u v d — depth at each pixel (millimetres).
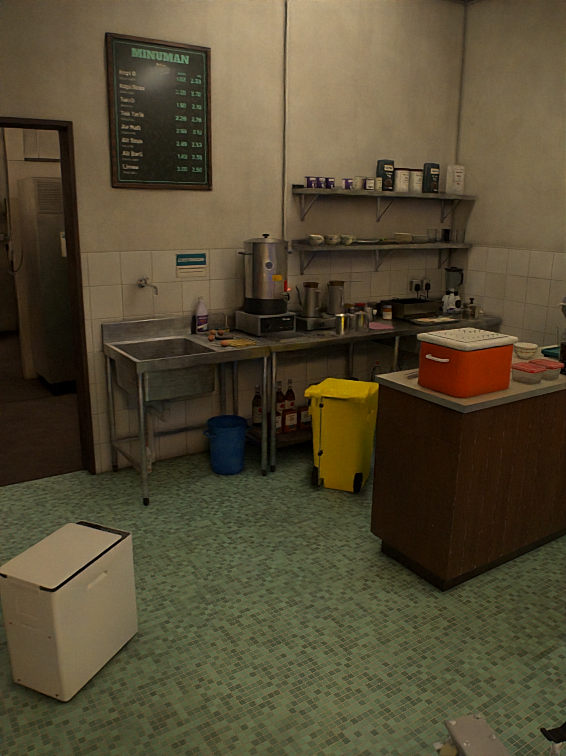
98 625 2195
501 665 2290
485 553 2813
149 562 2958
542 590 2761
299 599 2690
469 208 5019
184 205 3871
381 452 2955
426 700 2120
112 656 2296
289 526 3325
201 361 3505
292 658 2325
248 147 4018
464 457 2560
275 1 3882
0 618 2513
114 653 2307
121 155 3579
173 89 3654
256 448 4420
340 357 4847
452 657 2334
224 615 2574
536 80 4346
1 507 3472
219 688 2168
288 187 4251
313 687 2179
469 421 2524
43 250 5201
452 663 2302
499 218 4788
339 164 4438
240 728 1994
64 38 3271
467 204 5030
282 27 3951
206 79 3750
